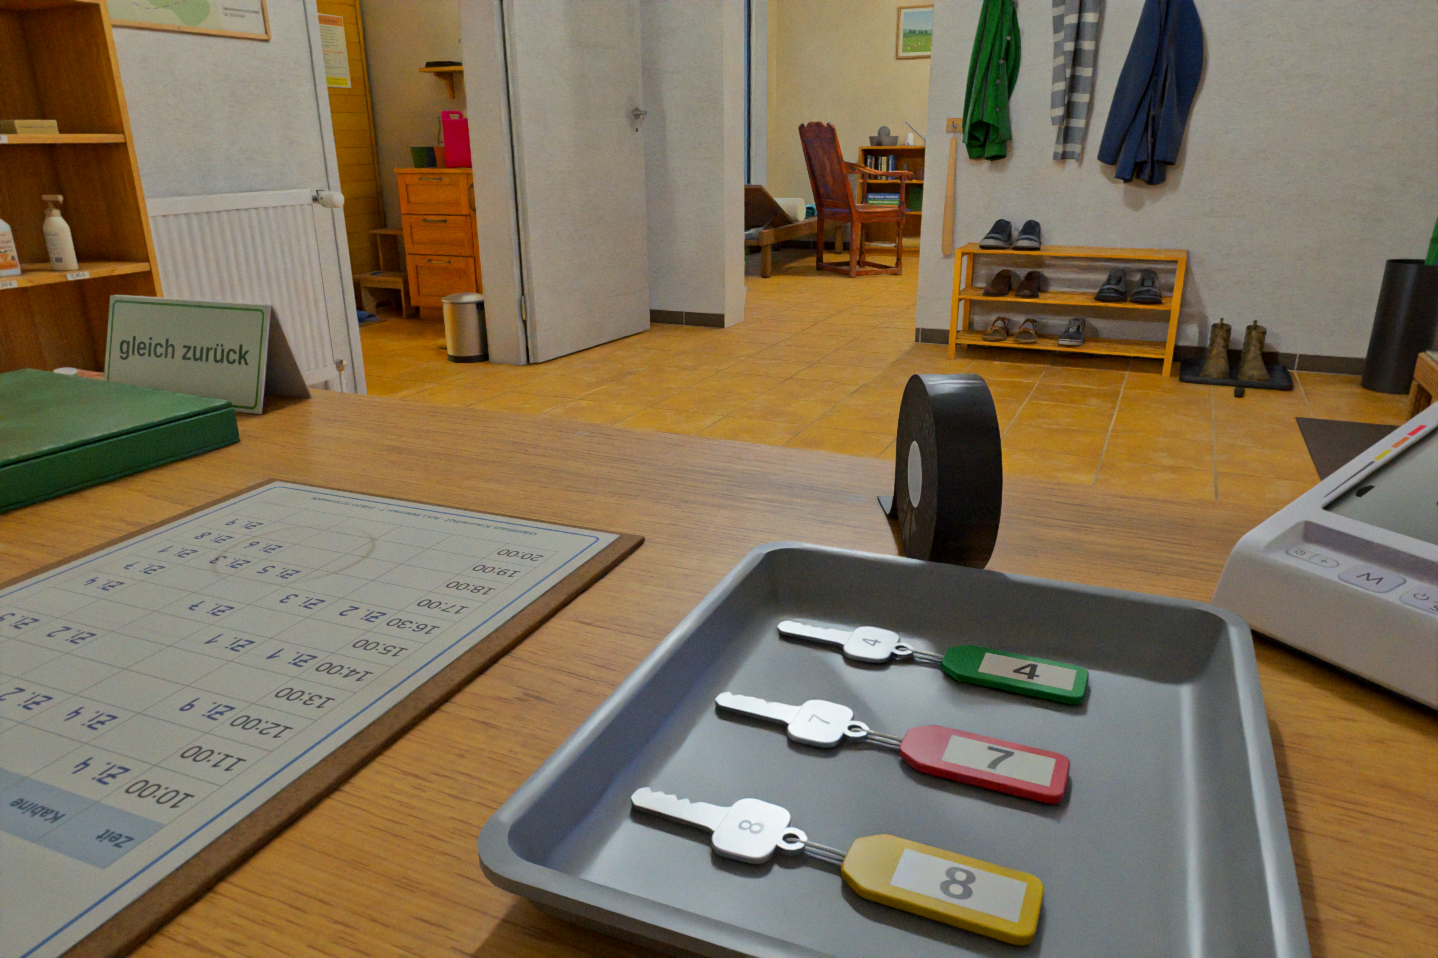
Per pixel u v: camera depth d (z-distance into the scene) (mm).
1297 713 319
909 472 431
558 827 252
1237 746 271
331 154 3229
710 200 4951
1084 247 4227
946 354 4472
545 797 250
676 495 519
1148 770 286
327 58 5292
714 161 4880
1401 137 3717
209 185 2856
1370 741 304
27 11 2303
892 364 4286
